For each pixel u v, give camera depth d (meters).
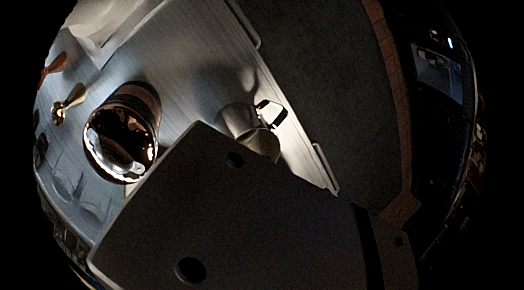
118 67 0.297
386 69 1.447
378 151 1.815
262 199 0.067
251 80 0.387
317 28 1.156
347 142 1.621
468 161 1.048
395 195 2.376
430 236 2.589
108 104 0.205
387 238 0.085
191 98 0.368
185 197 0.053
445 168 1.455
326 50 1.237
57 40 0.187
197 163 0.065
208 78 0.362
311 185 0.089
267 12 1.038
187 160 0.064
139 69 0.314
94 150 0.192
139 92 0.272
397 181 2.224
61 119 0.213
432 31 0.829
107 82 0.300
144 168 0.244
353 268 0.059
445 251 2.409
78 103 0.272
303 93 1.323
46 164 0.275
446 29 0.651
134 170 0.238
